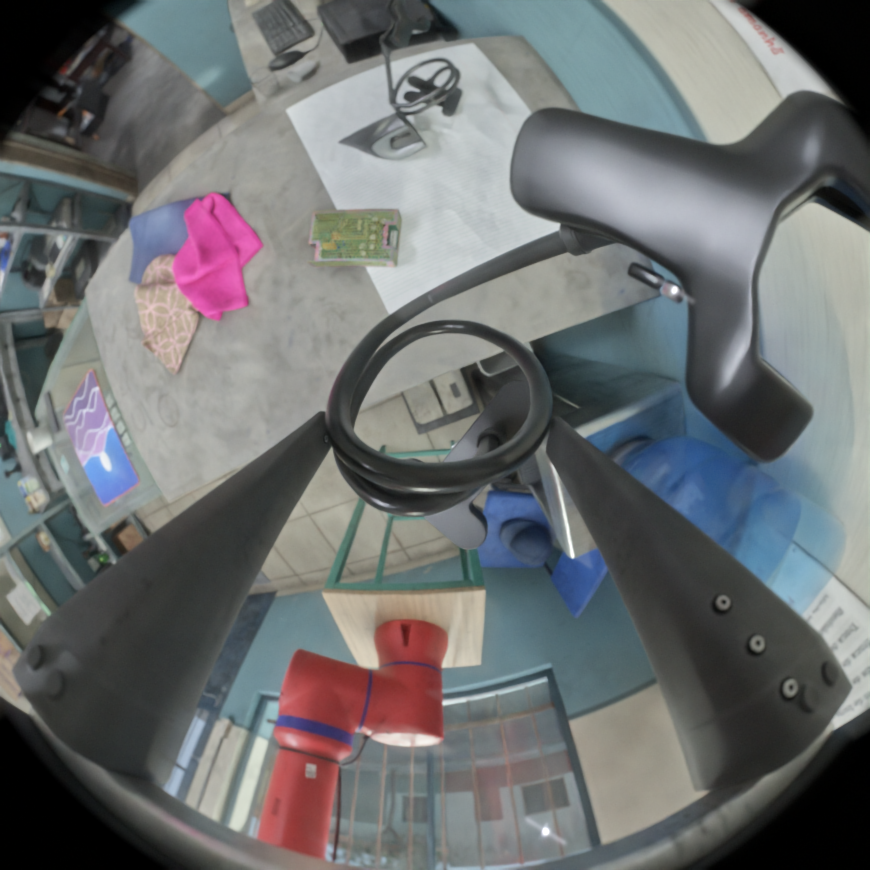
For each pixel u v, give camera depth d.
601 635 0.843
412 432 1.483
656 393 0.441
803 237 0.100
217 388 0.444
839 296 0.085
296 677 0.387
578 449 0.077
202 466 0.495
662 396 0.435
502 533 1.085
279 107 0.275
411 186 0.351
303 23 0.248
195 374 0.434
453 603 0.595
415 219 0.370
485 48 0.239
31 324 0.782
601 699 0.611
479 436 0.130
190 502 1.630
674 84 0.114
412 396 1.117
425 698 0.436
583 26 0.123
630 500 0.052
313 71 0.358
